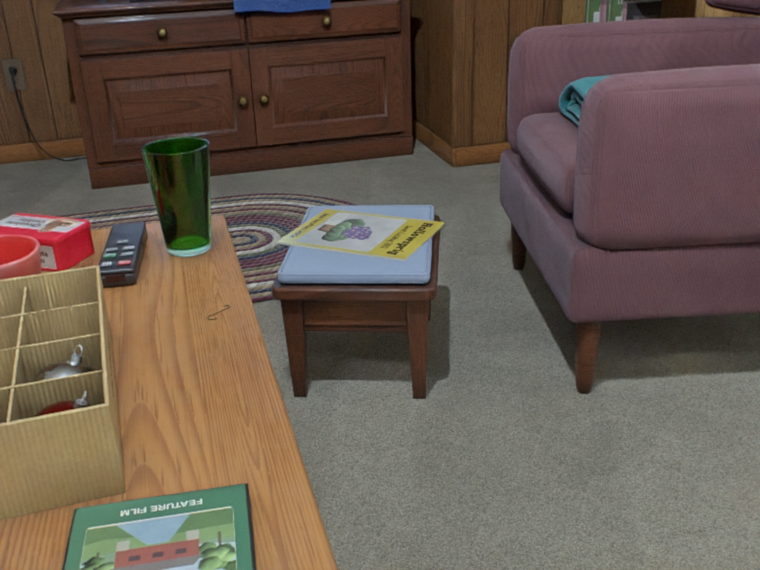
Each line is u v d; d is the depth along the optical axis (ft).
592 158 4.567
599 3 9.146
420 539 4.120
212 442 2.474
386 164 10.066
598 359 5.658
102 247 3.957
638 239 4.721
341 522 4.255
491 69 9.526
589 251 4.787
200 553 1.976
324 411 5.198
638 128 4.445
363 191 9.151
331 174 9.773
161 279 3.586
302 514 2.167
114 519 2.100
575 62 6.203
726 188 4.593
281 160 10.010
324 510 4.344
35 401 2.357
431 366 5.653
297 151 10.018
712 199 4.616
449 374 5.549
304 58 9.568
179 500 2.159
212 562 1.947
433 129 10.444
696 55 6.223
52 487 2.198
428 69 10.305
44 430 2.130
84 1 9.273
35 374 2.581
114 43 8.984
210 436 2.503
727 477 4.472
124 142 9.414
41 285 2.973
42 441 2.140
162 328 3.164
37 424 2.118
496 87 9.626
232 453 2.421
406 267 4.973
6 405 2.335
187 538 2.025
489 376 5.507
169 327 3.169
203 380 2.803
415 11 10.477
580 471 4.564
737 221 4.683
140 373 2.861
